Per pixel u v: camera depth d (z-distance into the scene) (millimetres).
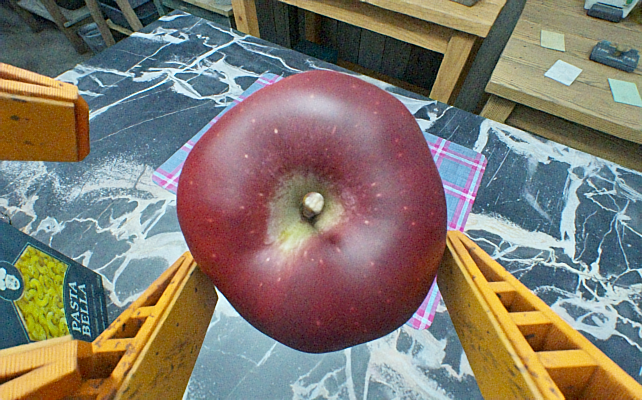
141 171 564
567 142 773
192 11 1319
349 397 378
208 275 76
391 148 65
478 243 498
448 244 85
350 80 72
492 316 63
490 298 65
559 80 725
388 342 413
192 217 69
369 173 65
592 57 772
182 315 78
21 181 546
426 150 72
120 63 744
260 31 1901
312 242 69
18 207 516
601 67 763
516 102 747
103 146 595
